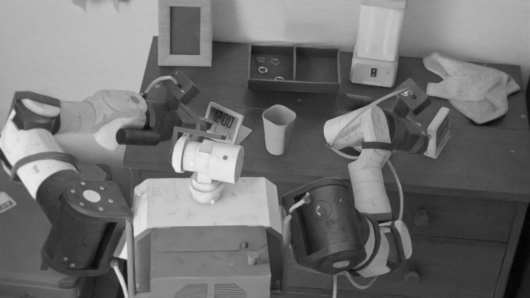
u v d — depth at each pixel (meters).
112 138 2.430
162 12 2.812
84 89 3.135
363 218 2.137
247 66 2.893
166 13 2.814
